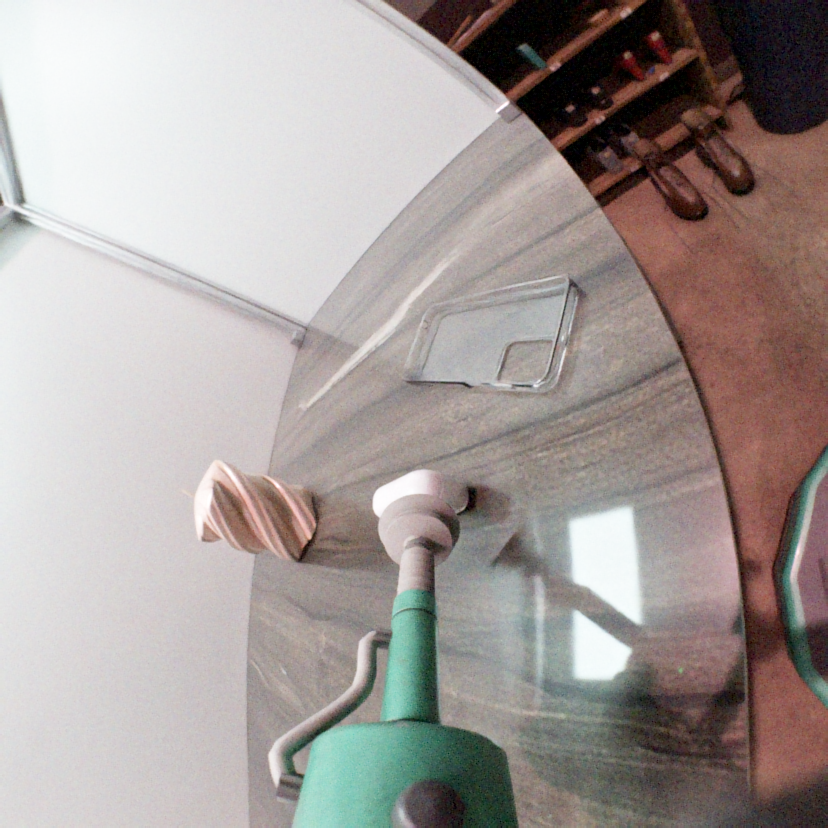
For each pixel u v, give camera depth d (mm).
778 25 297
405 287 426
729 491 583
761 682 361
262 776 327
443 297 340
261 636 463
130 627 380
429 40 289
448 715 166
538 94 965
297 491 435
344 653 272
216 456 621
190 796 289
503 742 133
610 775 87
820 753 222
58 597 310
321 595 339
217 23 236
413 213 524
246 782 361
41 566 307
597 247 203
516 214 290
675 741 78
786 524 417
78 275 476
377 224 609
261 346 775
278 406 757
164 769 290
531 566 171
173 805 264
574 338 199
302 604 370
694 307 764
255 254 649
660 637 106
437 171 510
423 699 78
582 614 139
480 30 587
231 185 495
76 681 273
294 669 339
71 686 264
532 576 168
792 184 520
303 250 654
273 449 708
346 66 334
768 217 587
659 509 130
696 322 752
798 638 247
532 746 121
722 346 678
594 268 200
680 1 402
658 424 143
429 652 98
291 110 388
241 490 358
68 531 364
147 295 598
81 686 275
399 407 334
